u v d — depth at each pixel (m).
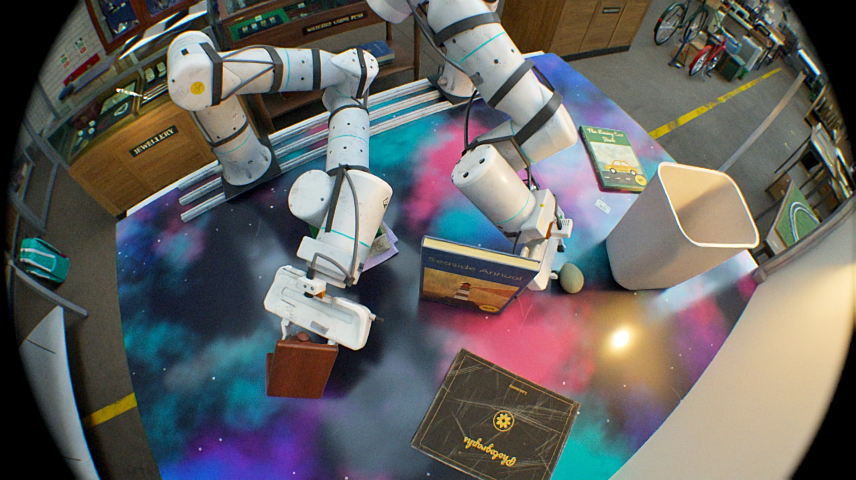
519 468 0.552
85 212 1.691
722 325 0.740
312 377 0.495
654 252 0.612
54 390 0.897
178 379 0.607
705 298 0.779
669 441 0.527
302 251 0.508
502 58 0.484
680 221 0.779
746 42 3.187
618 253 0.756
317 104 2.219
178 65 0.456
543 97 0.515
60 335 1.059
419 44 2.009
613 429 0.617
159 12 1.838
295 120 2.133
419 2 0.515
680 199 0.706
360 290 0.748
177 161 1.661
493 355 0.694
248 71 0.567
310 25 1.504
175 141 1.553
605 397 0.653
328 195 0.567
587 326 0.733
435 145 0.970
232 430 0.573
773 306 0.606
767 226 1.999
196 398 0.593
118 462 1.000
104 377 1.210
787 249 0.700
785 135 2.873
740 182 2.205
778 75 4.301
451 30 0.473
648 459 0.525
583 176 0.954
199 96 0.522
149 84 1.406
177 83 0.469
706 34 3.894
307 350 0.463
